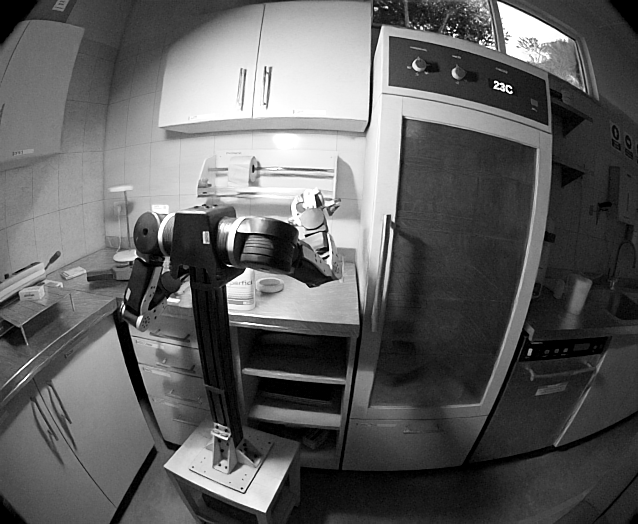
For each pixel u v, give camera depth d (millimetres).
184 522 879
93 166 1332
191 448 848
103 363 883
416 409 1062
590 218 1316
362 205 1356
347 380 1030
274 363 1120
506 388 1017
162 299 749
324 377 1058
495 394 1027
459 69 675
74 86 947
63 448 566
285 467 834
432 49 681
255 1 1102
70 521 418
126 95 1286
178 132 1359
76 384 715
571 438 1103
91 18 768
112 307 915
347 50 929
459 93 719
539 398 1031
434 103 740
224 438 756
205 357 717
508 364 981
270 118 1052
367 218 1050
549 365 976
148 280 661
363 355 997
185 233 585
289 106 1016
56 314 745
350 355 997
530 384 1008
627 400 1025
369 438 1123
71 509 464
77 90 985
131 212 1507
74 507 486
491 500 1009
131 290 654
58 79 618
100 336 877
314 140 1346
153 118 1335
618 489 313
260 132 1347
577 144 1191
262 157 1379
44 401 540
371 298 933
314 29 904
